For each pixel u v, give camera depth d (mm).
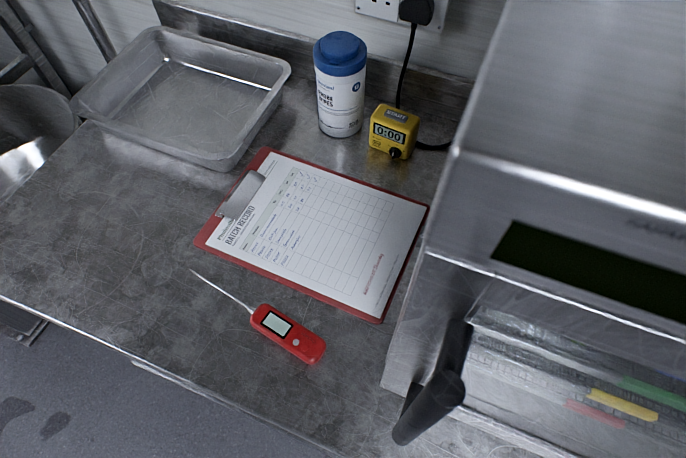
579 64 196
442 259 239
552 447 473
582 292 213
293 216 709
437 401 254
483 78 192
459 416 510
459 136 175
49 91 980
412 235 688
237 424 1381
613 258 184
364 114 835
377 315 621
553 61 197
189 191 741
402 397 568
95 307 634
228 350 600
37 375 1463
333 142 798
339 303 632
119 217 714
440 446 538
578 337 251
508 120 178
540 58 198
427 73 763
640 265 181
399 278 653
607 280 197
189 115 833
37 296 643
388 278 651
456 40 714
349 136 806
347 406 562
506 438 505
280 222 703
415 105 831
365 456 533
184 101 852
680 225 157
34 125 1090
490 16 662
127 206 725
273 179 748
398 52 775
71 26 1085
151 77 888
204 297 641
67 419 1392
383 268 659
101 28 851
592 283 203
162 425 1380
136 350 601
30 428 1380
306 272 656
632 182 162
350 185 741
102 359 1488
